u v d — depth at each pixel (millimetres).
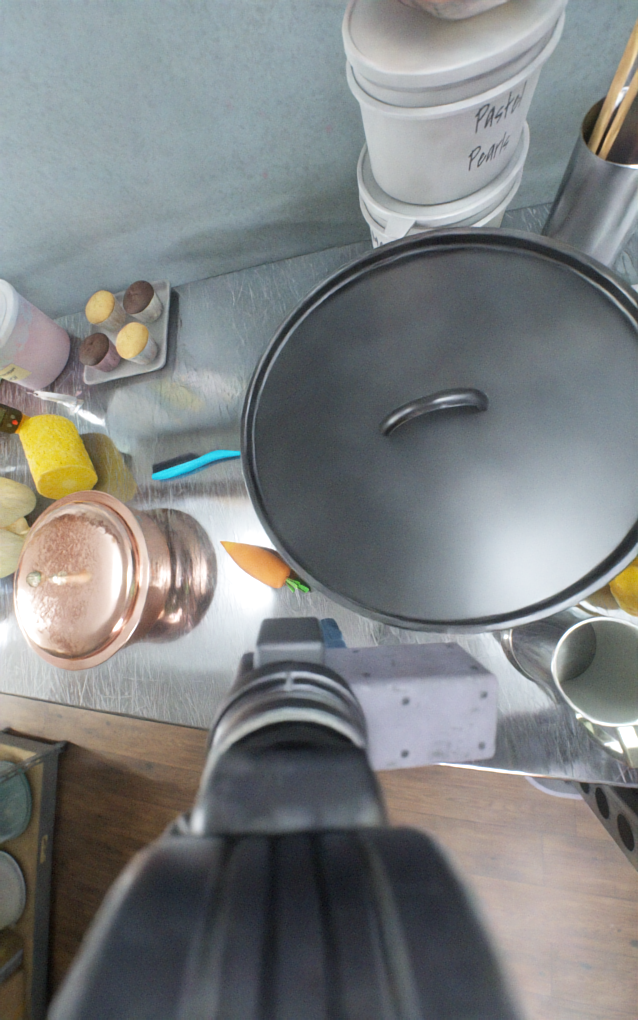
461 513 237
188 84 386
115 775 1507
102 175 485
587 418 225
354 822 87
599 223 293
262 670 139
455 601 231
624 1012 945
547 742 357
